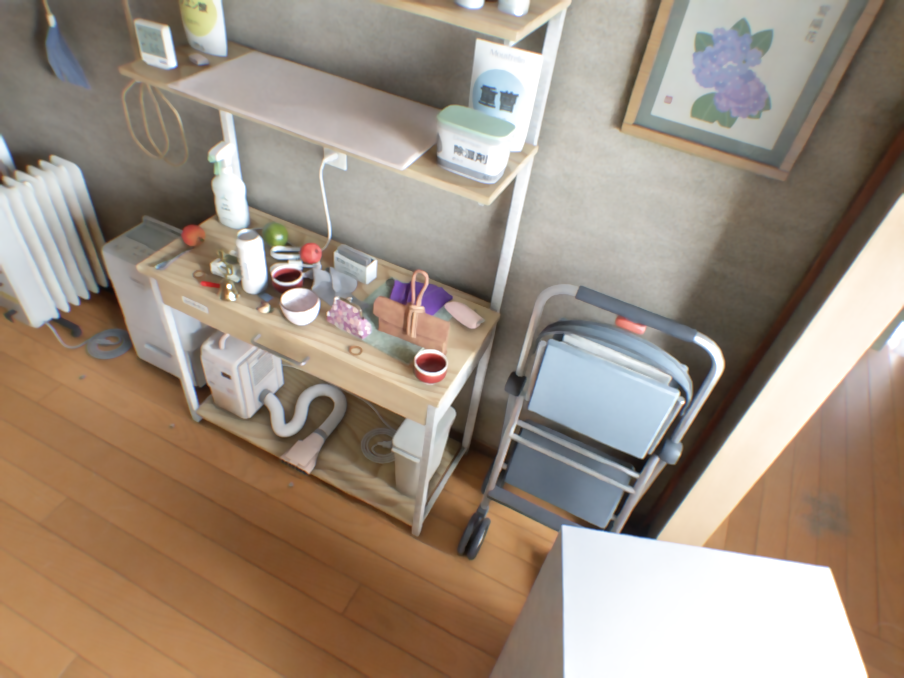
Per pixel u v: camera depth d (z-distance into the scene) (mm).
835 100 1090
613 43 1195
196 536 1860
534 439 1758
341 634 1705
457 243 1672
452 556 1908
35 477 1940
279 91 1382
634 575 1014
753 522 2125
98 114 2014
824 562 2044
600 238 1467
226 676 1598
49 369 2250
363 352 1525
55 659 1580
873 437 2482
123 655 1605
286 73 1458
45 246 2180
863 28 994
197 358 2142
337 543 1896
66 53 1832
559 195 1447
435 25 1331
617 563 1026
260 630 1688
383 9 1361
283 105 1334
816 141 1142
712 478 1454
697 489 1498
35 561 1751
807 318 1217
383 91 1450
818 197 1199
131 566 1773
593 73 1245
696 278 1419
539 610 1138
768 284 1351
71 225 2205
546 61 1229
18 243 2042
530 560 1929
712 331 1485
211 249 1749
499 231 1586
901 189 935
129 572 1760
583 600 974
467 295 1733
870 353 2870
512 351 1829
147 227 2035
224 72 1420
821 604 1015
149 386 2247
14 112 2216
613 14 1164
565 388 1406
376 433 2133
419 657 1686
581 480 1756
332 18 1429
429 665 1675
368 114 1350
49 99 2080
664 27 1121
